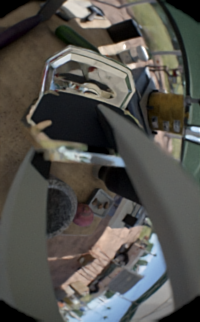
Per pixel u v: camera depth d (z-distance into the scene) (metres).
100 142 0.055
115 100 0.114
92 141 0.053
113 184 0.266
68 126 0.053
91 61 0.076
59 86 0.089
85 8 0.100
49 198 0.224
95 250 2.405
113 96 0.110
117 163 0.059
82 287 2.058
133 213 0.993
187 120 0.514
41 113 0.051
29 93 0.159
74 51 0.067
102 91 0.103
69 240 1.525
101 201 0.423
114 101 0.115
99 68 0.082
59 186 0.159
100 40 0.218
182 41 0.141
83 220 0.265
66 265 1.646
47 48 0.138
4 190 0.163
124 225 0.973
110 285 1.496
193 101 0.279
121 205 0.802
